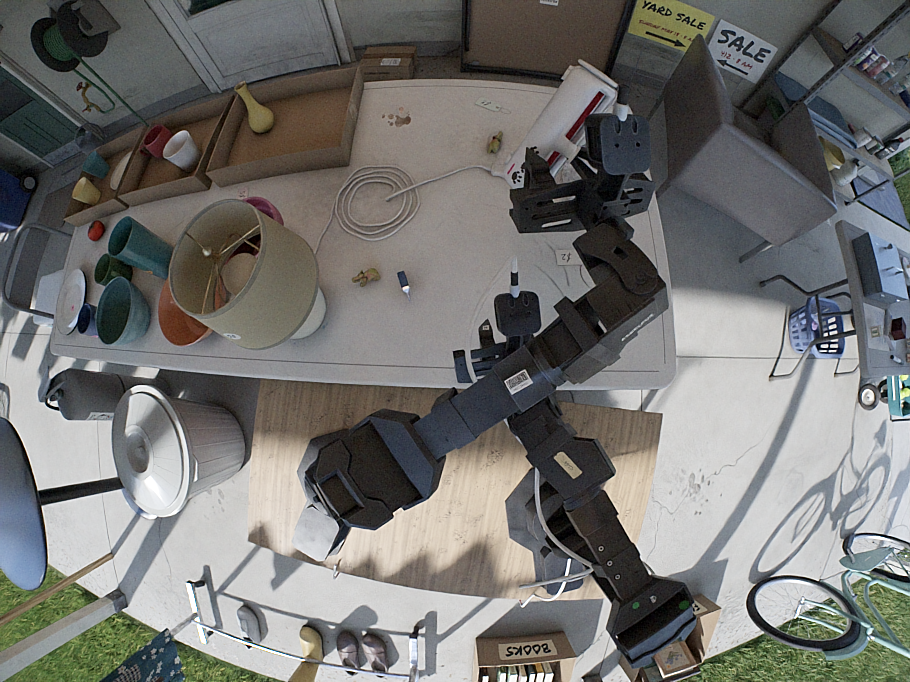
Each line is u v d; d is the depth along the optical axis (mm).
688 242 1489
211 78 1496
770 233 1123
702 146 931
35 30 558
